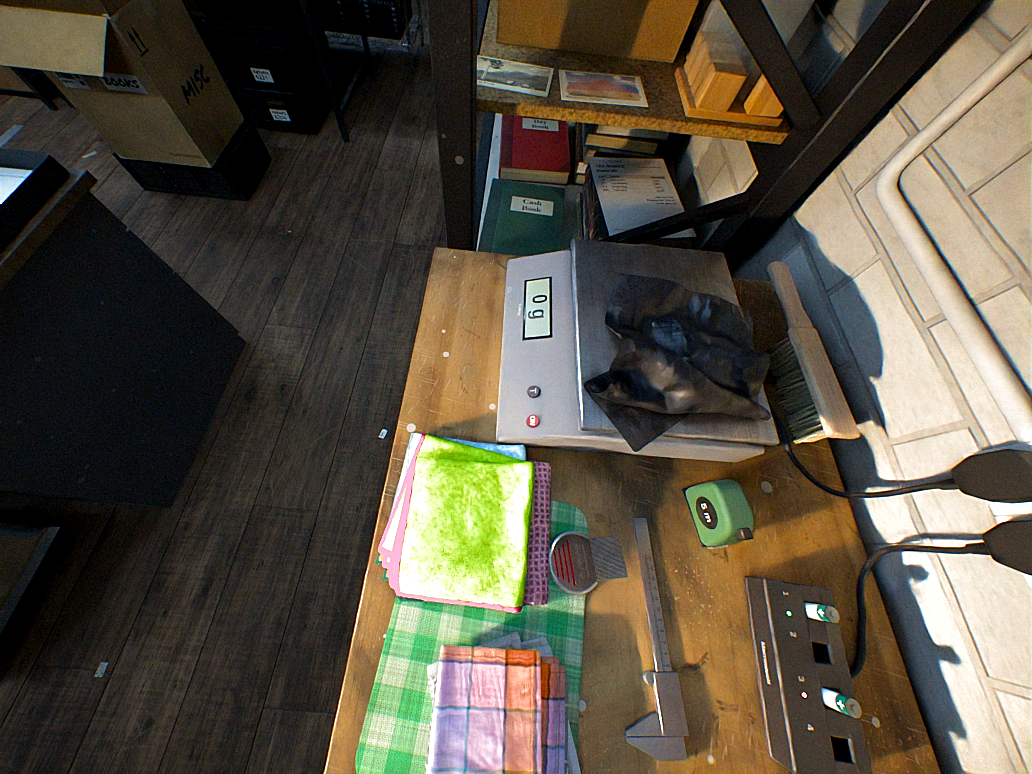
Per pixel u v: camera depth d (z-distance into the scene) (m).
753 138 0.565
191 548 1.173
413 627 0.372
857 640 0.391
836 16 0.582
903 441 0.432
